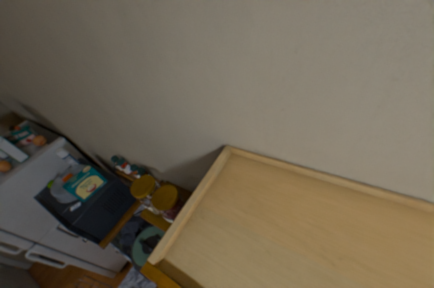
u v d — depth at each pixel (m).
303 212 0.352
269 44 0.260
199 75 0.364
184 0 0.277
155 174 1.016
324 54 0.236
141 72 0.449
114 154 1.165
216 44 0.300
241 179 0.425
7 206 1.320
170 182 0.966
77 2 0.391
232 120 0.407
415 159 0.271
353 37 0.211
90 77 0.599
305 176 0.398
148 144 0.756
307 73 0.262
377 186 0.337
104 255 2.090
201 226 0.374
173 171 0.835
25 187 1.375
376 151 0.292
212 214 0.385
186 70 0.372
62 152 1.279
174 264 0.338
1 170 1.307
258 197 0.389
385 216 0.320
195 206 0.397
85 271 2.503
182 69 0.375
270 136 0.384
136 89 0.513
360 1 0.189
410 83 0.214
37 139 1.427
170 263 0.341
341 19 0.205
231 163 0.460
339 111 0.277
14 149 1.331
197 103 0.426
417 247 0.285
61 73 0.693
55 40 0.546
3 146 1.281
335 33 0.216
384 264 0.280
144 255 1.267
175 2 0.286
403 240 0.294
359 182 0.348
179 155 0.679
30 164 1.366
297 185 0.389
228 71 0.325
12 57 0.843
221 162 0.446
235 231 0.354
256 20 0.247
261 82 0.308
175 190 0.709
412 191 0.309
